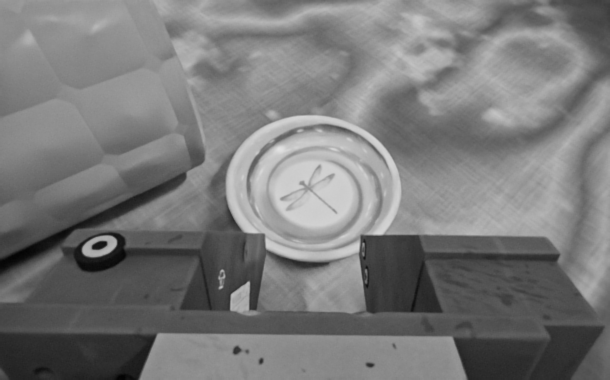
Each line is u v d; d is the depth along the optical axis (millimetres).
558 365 64
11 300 185
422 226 223
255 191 216
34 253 199
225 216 218
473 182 243
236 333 51
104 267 65
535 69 311
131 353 53
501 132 269
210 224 214
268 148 229
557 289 64
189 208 219
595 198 242
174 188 226
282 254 183
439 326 53
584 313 60
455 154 255
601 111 288
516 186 243
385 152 221
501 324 54
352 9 341
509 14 353
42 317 53
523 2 367
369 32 324
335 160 234
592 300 204
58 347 53
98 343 52
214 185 229
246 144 218
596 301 204
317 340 51
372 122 266
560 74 309
